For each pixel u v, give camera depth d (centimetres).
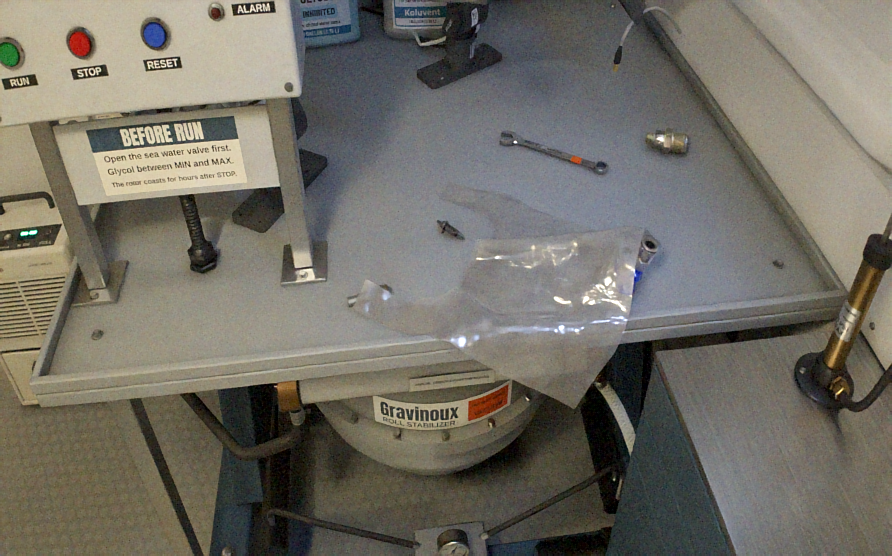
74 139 86.8
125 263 104.5
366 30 160.1
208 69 79.0
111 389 89.2
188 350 93.3
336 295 100.4
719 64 131.4
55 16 72.7
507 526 143.6
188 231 110.5
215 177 92.9
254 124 89.2
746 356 90.1
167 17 74.9
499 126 131.5
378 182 119.4
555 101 137.7
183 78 79.2
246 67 79.5
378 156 124.8
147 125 87.2
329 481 180.9
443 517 173.7
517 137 127.5
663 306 98.5
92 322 97.0
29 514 173.3
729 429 82.3
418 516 173.9
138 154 89.4
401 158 124.3
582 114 134.3
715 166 122.1
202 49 77.5
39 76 76.3
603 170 119.9
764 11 107.3
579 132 129.9
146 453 108.3
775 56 111.5
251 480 152.9
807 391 85.3
